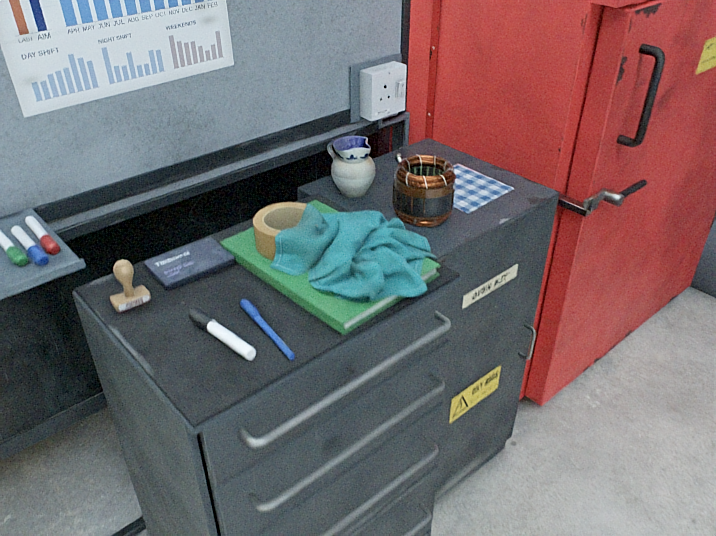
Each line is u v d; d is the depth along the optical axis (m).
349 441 1.020
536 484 1.891
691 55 1.670
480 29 1.632
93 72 1.152
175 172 1.342
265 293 0.991
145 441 1.013
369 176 1.419
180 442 0.837
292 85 1.453
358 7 1.482
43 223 1.128
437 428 1.211
